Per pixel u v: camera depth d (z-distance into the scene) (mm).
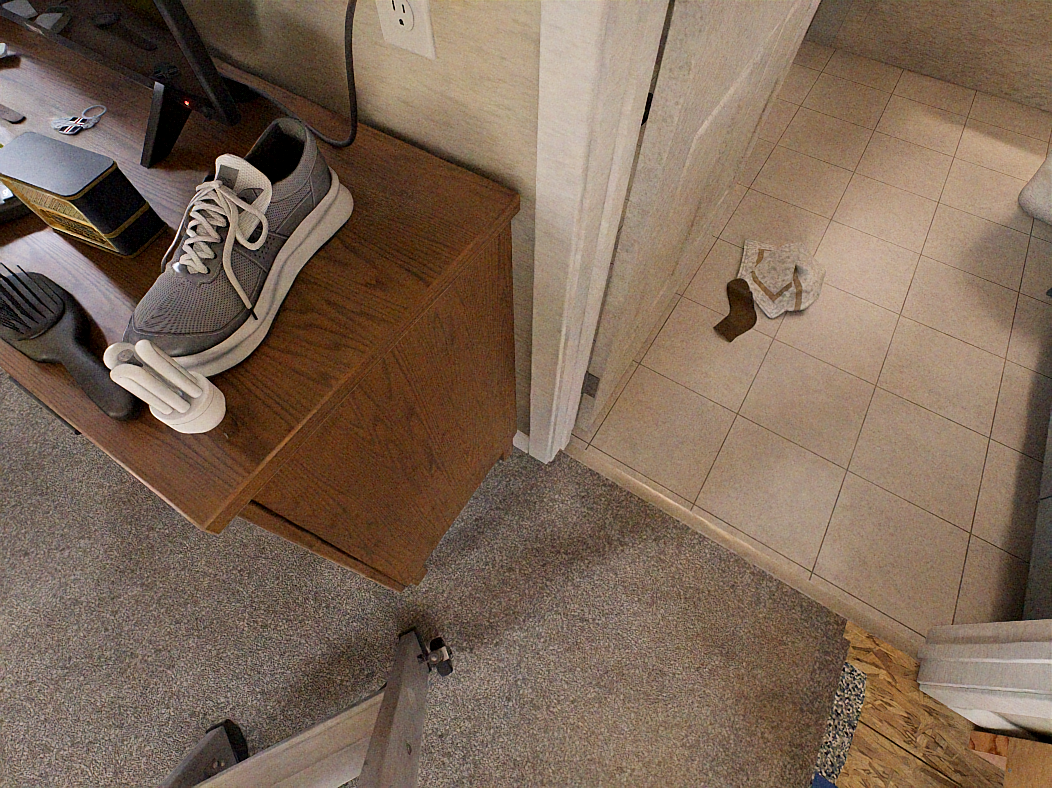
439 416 717
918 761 975
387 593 1118
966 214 1722
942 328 1485
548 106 457
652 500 1222
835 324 1489
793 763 971
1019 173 1829
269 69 670
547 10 391
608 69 415
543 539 1178
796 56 2202
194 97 532
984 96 2063
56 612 1094
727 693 1028
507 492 1232
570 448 1287
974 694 906
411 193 559
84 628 1079
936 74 2114
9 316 447
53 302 454
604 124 466
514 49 447
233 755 932
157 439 412
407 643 949
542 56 423
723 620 1095
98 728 993
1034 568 1042
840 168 1836
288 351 455
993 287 1563
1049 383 1394
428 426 699
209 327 412
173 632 1077
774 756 977
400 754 624
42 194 466
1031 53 1915
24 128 611
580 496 1229
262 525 473
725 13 495
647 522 1199
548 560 1154
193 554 1156
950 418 1339
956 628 1016
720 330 1465
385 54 536
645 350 1440
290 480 472
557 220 565
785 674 1046
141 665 1046
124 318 472
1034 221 1707
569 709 1013
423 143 612
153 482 395
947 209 1734
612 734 993
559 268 629
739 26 571
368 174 574
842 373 1406
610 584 1130
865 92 2072
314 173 476
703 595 1120
